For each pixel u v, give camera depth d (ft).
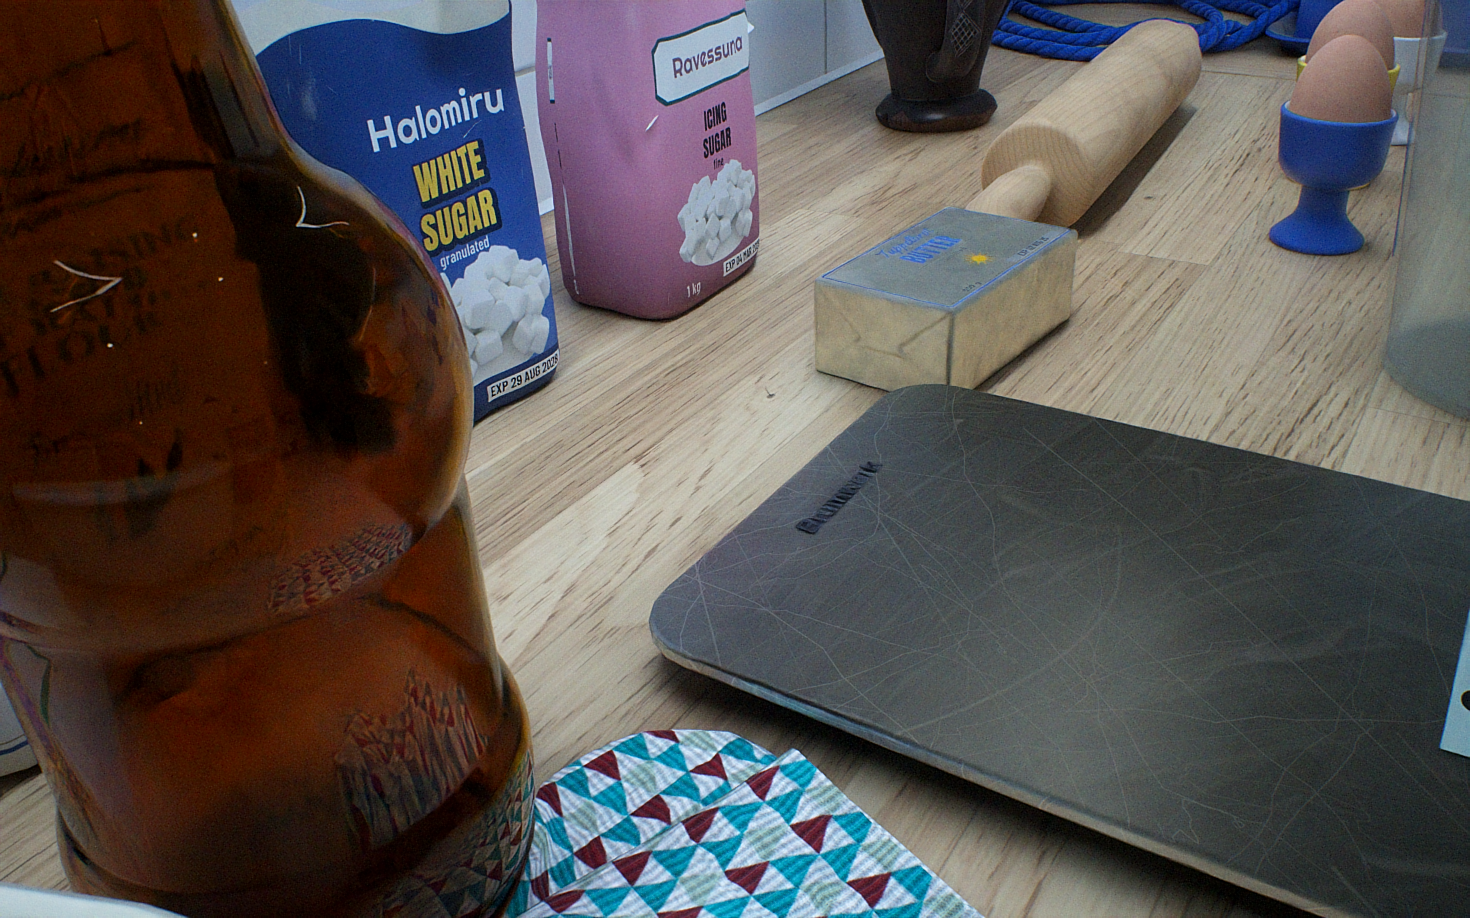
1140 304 1.705
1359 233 1.850
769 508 1.186
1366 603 1.010
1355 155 1.736
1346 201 1.826
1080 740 0.891
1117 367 1.540
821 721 0.945
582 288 1.769
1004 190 1.755
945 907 0.825
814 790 0.908
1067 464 1.228
